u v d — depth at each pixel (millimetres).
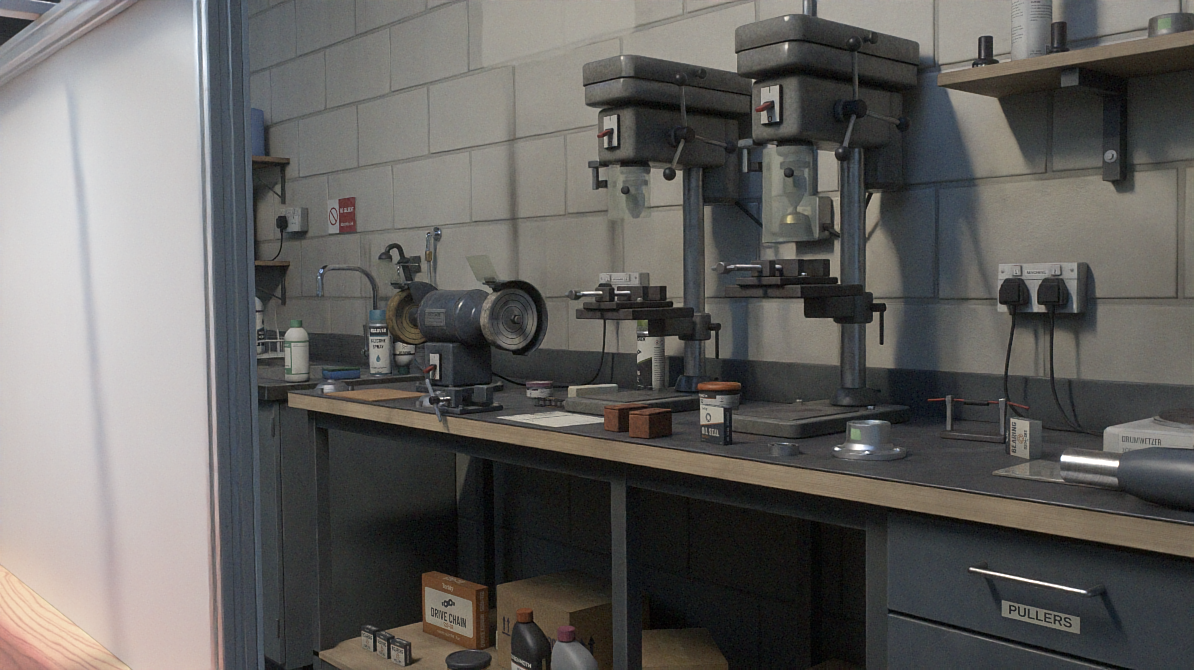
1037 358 1998
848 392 2088
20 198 1503
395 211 3644
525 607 2621
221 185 911
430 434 2414
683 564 2697
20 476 1561
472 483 3368
